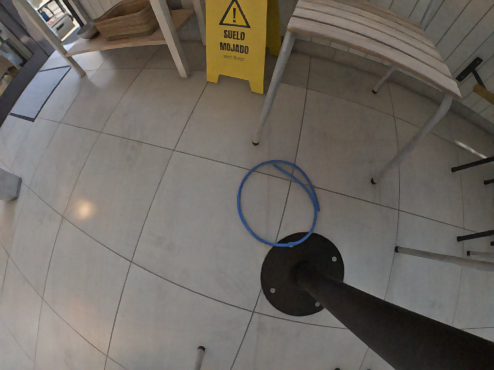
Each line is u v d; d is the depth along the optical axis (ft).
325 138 2.168
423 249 1.549
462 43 1.184
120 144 2.421
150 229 1.975
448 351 0.168
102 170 2.307
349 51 2.345
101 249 1.928
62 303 1.675
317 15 0.928
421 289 1.384
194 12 2.364
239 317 1.584
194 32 2.921
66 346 1.433
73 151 2.503
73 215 2.115
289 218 1.894
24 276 1.811
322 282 1.063
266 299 1.631
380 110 2.251
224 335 1.522
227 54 2.156
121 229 2.000
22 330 1.459
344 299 0.726
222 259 1.810
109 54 3.419
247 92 2.512
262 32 1.753
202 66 2.802
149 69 2.948
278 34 2.255
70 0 2.100
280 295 1.612
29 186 2.400
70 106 2.943
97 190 2.208
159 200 2.084
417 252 1.283
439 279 1.367
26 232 2.083
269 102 1.509
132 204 2.096
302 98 2.403
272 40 2.426
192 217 1.986
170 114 2.502
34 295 1.700
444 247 1.491
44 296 1.704
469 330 0.972
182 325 1.583
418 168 1.899
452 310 1.163
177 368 1.387
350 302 0.669
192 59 2.903
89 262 1.876
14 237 2.068
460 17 0.960
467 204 1.598
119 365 1.382
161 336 1.539
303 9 0.964
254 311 1.600
